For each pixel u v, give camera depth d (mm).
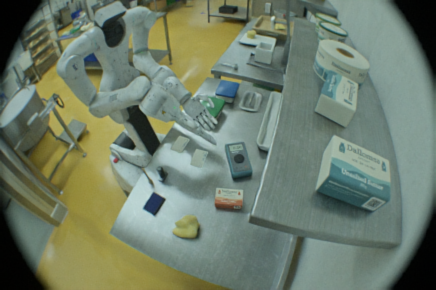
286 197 225
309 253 538
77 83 628
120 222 697
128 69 881
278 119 302
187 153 902
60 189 1656
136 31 864
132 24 740
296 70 393
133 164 1523
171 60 2930
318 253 471
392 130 286
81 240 1361
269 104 1053
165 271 1284
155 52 2799
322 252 448
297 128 291
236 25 4107
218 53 3178
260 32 1645
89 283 1121
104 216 1532
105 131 2146
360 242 187
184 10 5126
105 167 1847
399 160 244
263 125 959
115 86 850
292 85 358
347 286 250
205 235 682
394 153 258
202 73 2792
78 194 1643
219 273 594
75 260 1229
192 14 4774
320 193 226
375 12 345
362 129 292
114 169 1457
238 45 1519
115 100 717
